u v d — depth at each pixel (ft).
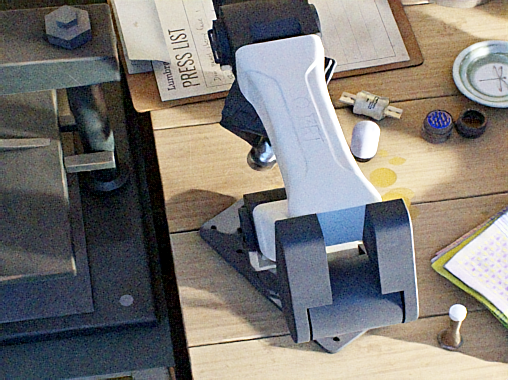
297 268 2.957
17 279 4.261
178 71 4.688
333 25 4.785
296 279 2.975
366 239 3.071
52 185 4.415
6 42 3.838
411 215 4.406
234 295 4.266
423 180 4.476
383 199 4.438
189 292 4.272
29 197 4.393
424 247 4.347
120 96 5.011
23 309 4.554
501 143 4.547
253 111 3.898
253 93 3.287
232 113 3.906
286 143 3.098
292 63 3.233
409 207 4.422
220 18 3.446
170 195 4.454
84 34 3.814
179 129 4.587
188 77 4.675
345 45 4.739
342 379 4.117
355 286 3.064
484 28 4.795
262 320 4.220
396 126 4.586
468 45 4.758
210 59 4.713
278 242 2.971
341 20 4.796
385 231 2.943
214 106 4.634
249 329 4.205
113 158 4.475
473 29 4.794
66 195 4.402
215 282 4.290
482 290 4.181
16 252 4.290
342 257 3.257
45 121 4.544
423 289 4.271
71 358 4.570
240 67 3.274
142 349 4.585
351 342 4.180
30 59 3.812
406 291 3.053
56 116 4.557
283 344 4.178
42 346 4.594
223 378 4.122
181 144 4.556
